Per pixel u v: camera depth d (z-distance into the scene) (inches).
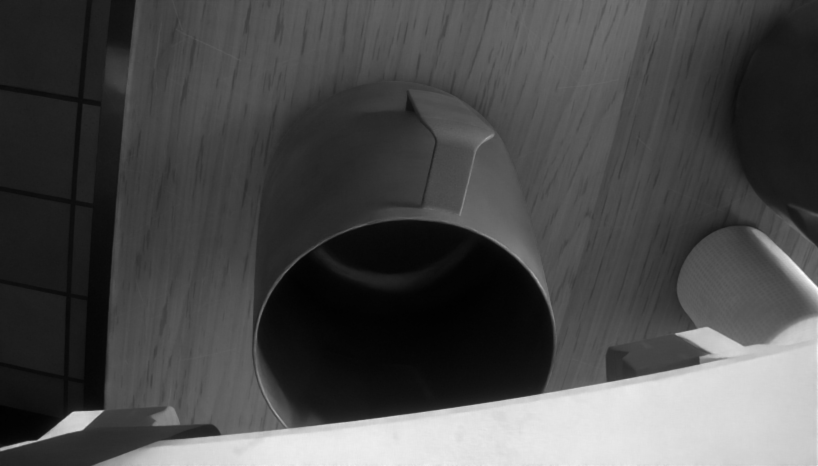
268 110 12.72
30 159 50.44
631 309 13.72
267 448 2.60
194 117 12.75
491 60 12.52
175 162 12.95
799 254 13.48
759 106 11.53
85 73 48.95
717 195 13.16
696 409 2.34
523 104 12.72
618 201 13.17
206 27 12.36
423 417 2.72
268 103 12.69
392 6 12.29
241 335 13.80
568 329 13.81
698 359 4.09
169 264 13.43
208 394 14.13
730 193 13.15
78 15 47.98
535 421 2.51
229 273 13.48
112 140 50.14
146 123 12.77
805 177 10.30
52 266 52.47
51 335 53.91
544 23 12.37
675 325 13.82
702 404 2.37
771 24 12.37
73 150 50.28
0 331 53.87
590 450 2.20
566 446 2.26
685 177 13.06
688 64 12.55
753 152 11.76
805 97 10.49
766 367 2.56
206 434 3.09
